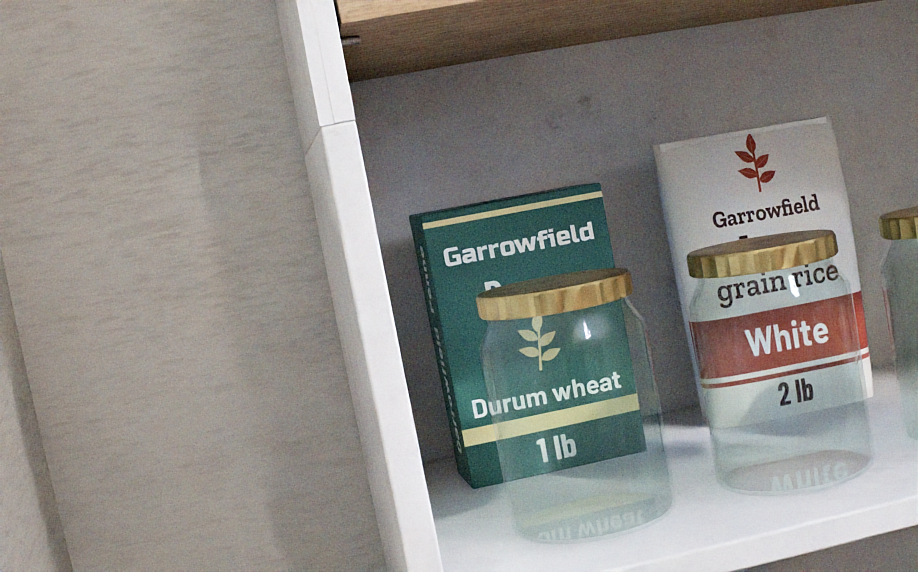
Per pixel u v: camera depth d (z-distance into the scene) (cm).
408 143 105.0
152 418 105.7
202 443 106.4
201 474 106.5
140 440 105.7
